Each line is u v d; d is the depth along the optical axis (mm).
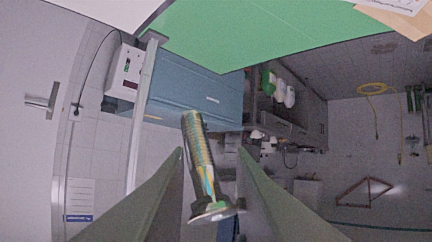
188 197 1726
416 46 1412
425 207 1950
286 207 51
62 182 1004
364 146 2823
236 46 508
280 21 388
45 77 775
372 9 289
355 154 2903
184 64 1075
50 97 792
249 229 64
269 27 414
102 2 343
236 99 1389
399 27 309
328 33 398
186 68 1081
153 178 62
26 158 690
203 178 77
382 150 2609
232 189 2166
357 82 2483
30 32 700
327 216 2989
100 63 1232
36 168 722
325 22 365
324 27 381
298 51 494
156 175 64
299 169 3537
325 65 2193
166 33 466
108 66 1276
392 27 316
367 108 2886
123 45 823
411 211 2089
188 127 93
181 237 1626
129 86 843
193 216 67
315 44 450
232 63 606
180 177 81
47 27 765
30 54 712
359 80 2412
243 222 74
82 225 1055
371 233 2430
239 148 90
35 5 700
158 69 954
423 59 1562
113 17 397
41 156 747
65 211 973
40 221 693
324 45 447
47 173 759
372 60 1874
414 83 2126
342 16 335
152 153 1507
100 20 404
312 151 3158
